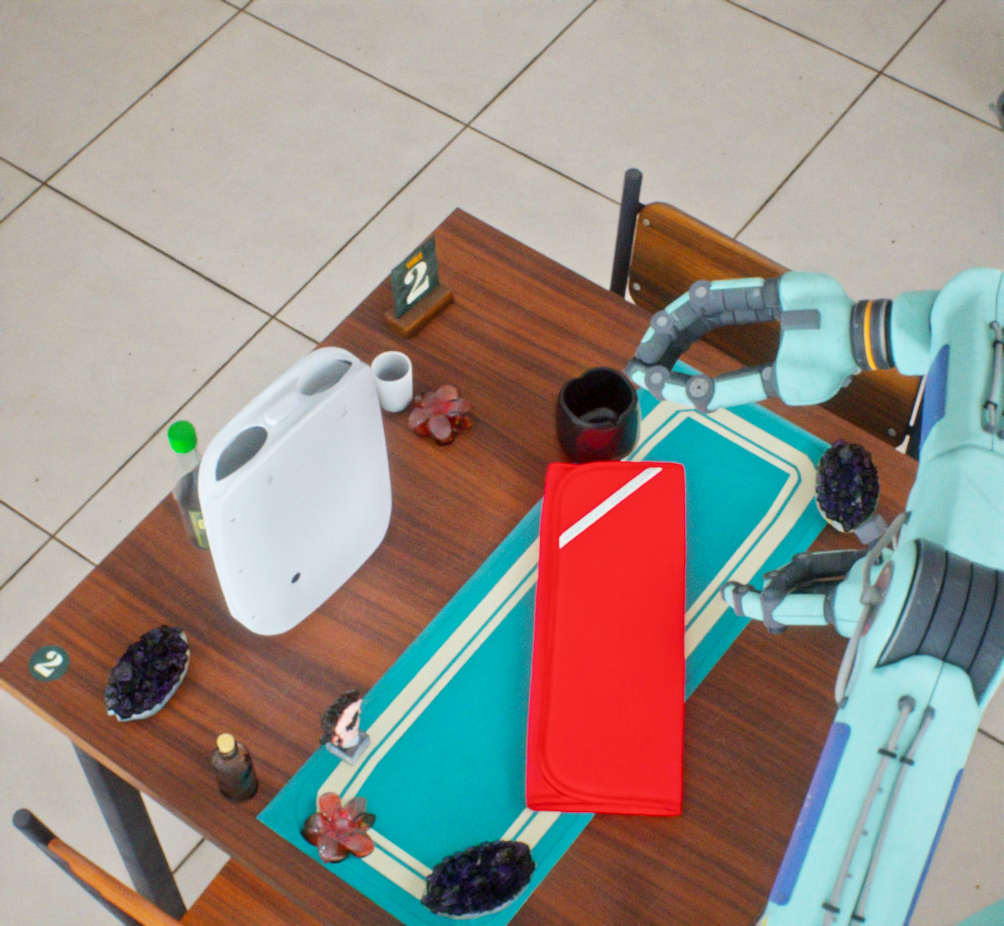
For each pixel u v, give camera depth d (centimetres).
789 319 178.0
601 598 223.5
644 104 373.5
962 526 149.9
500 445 239.8
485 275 254.1
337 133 372.2
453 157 367.8
